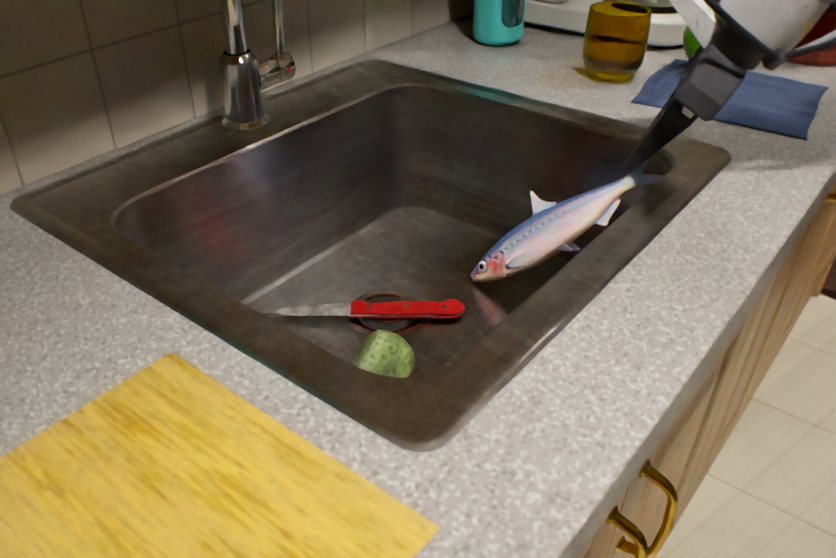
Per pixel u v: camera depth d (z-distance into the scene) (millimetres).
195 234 748
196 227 746
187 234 740
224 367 486
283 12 877
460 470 411
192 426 440
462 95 883
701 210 645
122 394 464
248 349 495
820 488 1515
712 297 539
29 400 463
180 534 377
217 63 831
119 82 744
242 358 493
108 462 417
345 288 854
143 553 368
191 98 822
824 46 585
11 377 481
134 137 784
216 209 759
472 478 406
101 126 748
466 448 424
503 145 875
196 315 527
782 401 1729
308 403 457
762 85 898
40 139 702
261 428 438
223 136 789
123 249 605
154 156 751
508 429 436
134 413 450
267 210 816
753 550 1399
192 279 567
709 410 1004
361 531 377
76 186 700
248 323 520
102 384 474
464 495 397
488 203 927
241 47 754
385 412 445
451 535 376
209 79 831
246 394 464
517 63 976
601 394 458
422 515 387
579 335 506
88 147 746
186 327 522
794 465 1569
